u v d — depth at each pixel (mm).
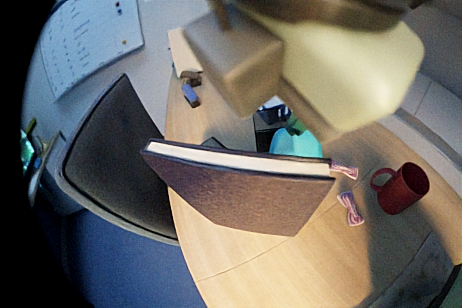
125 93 269
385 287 137
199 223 234
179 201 260
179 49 623
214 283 155
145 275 438
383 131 458
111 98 203
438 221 207
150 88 959
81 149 94
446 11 142
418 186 228
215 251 200
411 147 398
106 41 472
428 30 226
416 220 227
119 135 216
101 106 165
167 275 505
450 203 232
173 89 646
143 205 211
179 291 448
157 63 886
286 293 154
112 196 136
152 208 237
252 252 207
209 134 415
